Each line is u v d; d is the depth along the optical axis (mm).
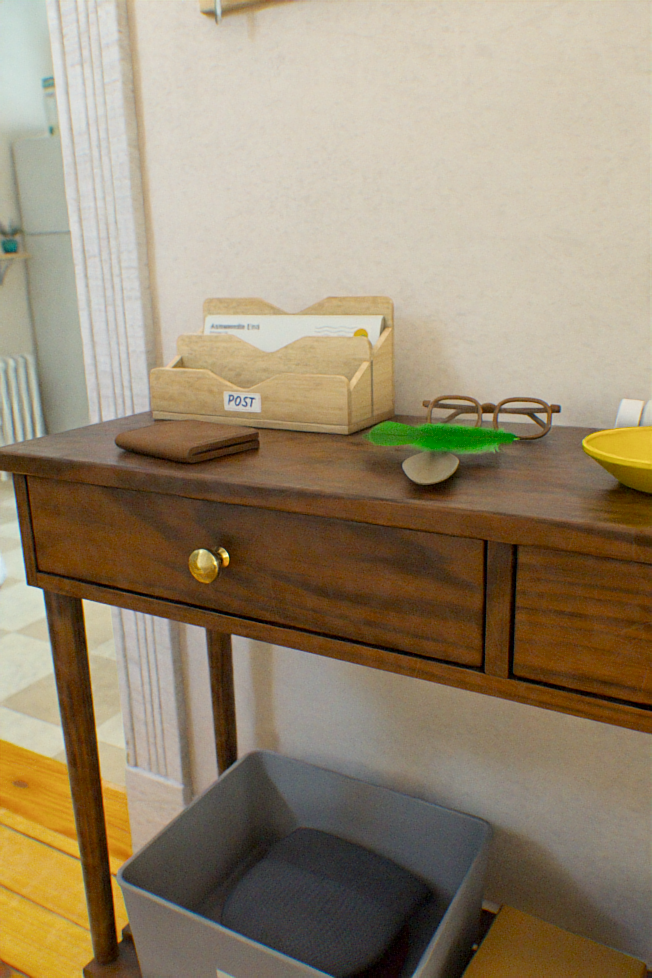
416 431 700
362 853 1028
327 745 1134
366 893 965
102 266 1107
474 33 812
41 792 1607
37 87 4243
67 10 1033
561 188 807
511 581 574
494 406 777
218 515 692
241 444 752
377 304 881
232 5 922
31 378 4189
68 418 4383
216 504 691
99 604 2529
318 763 1151
